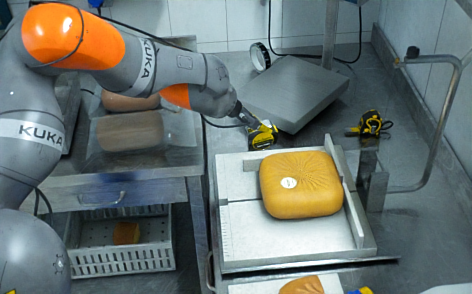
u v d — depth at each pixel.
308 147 1.538
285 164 1.371
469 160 1.379
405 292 1.225
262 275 1.273
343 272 1.272
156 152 1.620
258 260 1.254
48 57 1.017
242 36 2.019
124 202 1.666
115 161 1.595
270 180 1.330
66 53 1.013
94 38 1.036
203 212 1.730
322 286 1.135
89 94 1.862
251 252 1.262
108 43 1.072
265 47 1.862
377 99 1.786
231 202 1.395
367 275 1.263
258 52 2.036
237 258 1.250
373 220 1.361
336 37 2.055
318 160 1.376
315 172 1.346
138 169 1.565
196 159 1.590
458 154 1.438
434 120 1.564
